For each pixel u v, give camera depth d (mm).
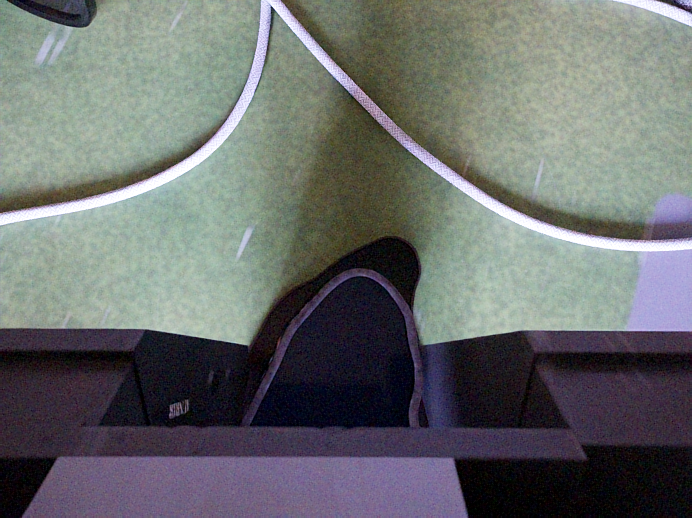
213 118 204
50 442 53
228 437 53
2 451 52
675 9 213
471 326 187
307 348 143
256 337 182
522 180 200
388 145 202
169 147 201
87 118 203
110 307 186
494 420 86
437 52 212
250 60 210
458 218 196
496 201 194
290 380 141
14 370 68
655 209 198
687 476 59
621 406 62
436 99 207
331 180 199
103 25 212
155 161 199
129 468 50
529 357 70
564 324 188
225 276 190
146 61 209
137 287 188
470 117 206
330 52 211
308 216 195
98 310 186
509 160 202
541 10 217
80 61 208
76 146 200
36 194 195
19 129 201
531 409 71
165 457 51
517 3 218
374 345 144
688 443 57
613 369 69
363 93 203
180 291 188
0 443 53
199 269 190
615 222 197
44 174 197
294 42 212
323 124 204
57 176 197
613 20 217
